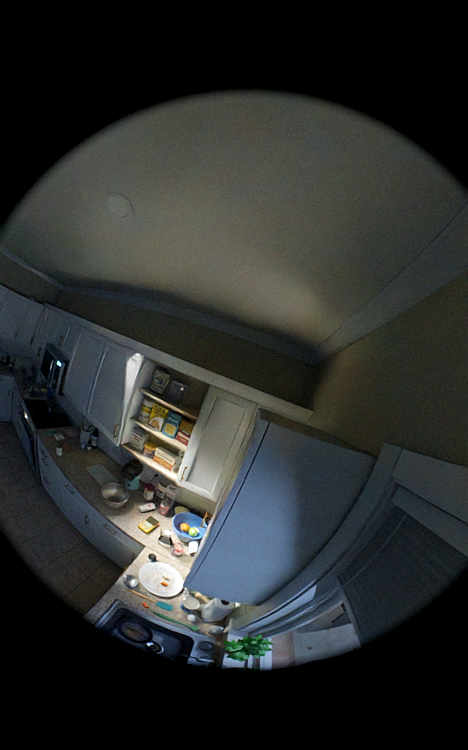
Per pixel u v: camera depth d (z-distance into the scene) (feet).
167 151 0.428
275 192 0.868
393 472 0.797
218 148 0.467
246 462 1.119
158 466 3.540
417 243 0.642
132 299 4.927
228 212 1.221
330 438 1.495
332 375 2.880
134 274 3.171
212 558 1.022
